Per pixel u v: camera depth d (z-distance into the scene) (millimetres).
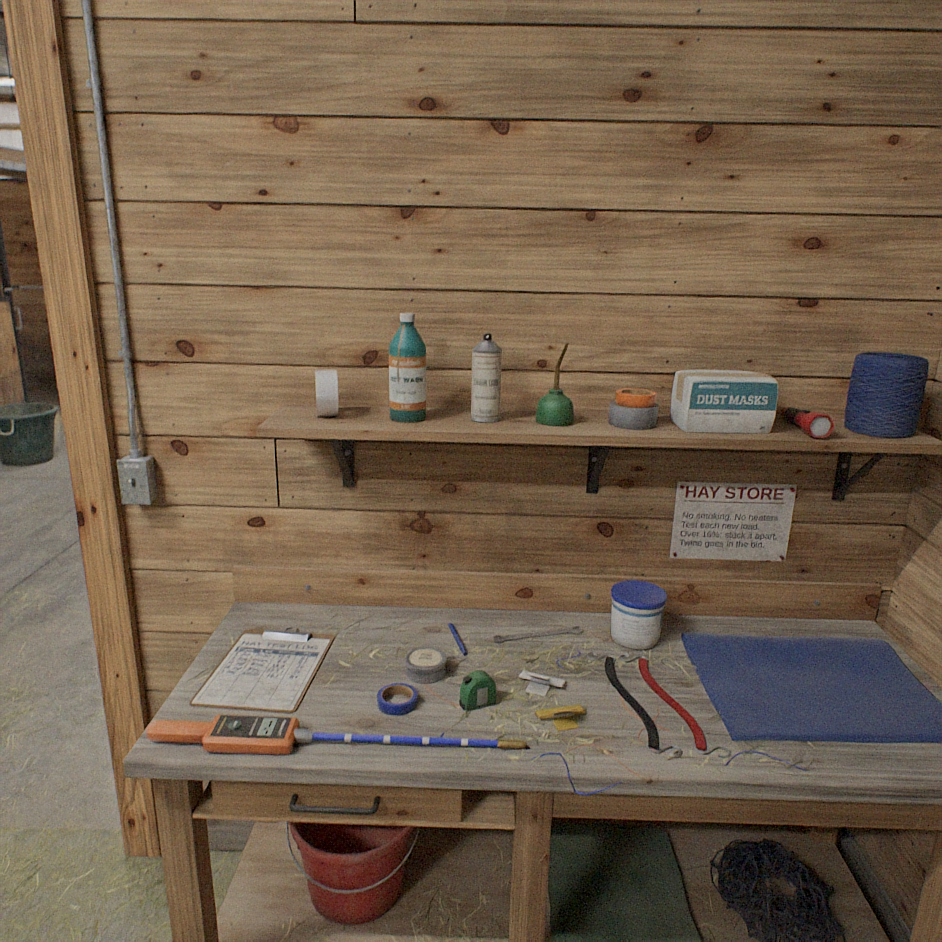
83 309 1783
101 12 1623
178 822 1484
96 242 1764
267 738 1412
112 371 1854
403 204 1721
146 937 2001
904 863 1880
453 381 1839
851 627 1937
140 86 1663
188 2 1613
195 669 1692
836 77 1622
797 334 1784
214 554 1991
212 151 1699
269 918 1826
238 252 1762
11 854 2258
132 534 1980
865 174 1677
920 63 1610
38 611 3697
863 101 1635
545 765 1406
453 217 1727
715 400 1643
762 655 1774
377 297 1784
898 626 1935
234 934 1783
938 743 1491
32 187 1706
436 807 1457
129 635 2038
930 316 1764
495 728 1508
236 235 1751
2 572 4108
